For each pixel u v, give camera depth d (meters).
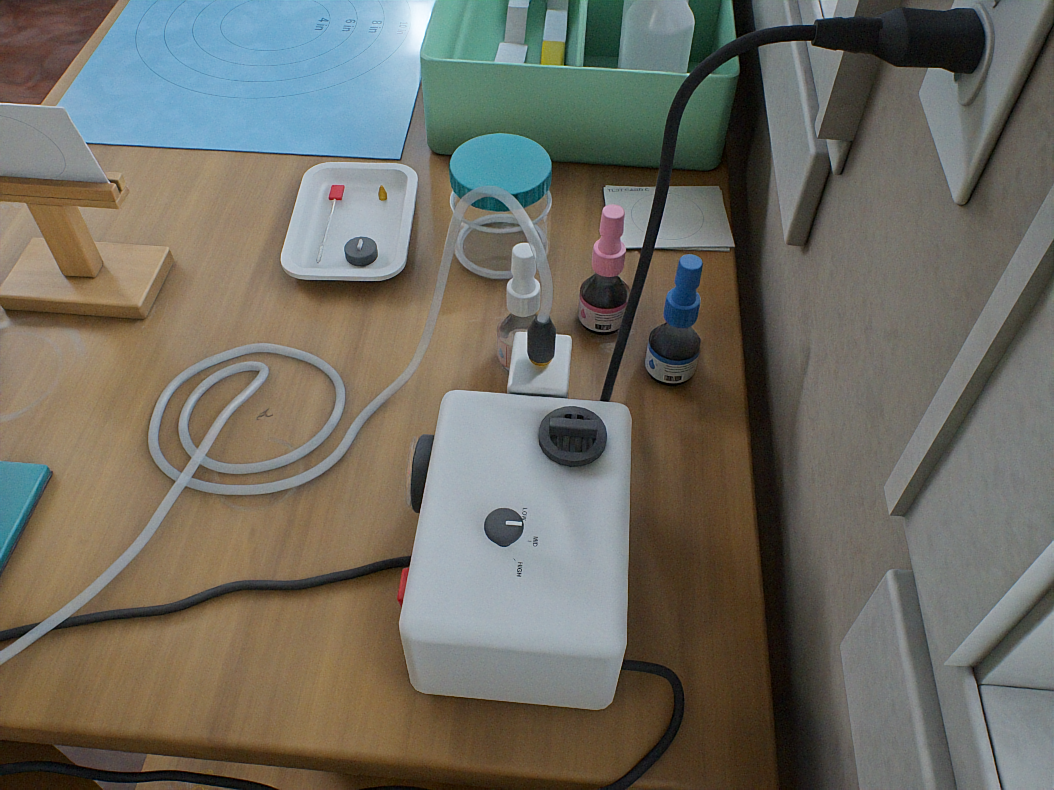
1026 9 0.275
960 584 0.275
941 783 0.285
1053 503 0.228
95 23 2.407
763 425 0.622
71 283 0.617
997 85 0.291
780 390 0.580
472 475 0.442
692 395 0.578
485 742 0.439
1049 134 0.265
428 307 0.626
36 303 0.611
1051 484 0.229
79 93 0.783
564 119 0.696
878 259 0.409
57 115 0.514
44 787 0.719
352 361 0.594
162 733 0.441
